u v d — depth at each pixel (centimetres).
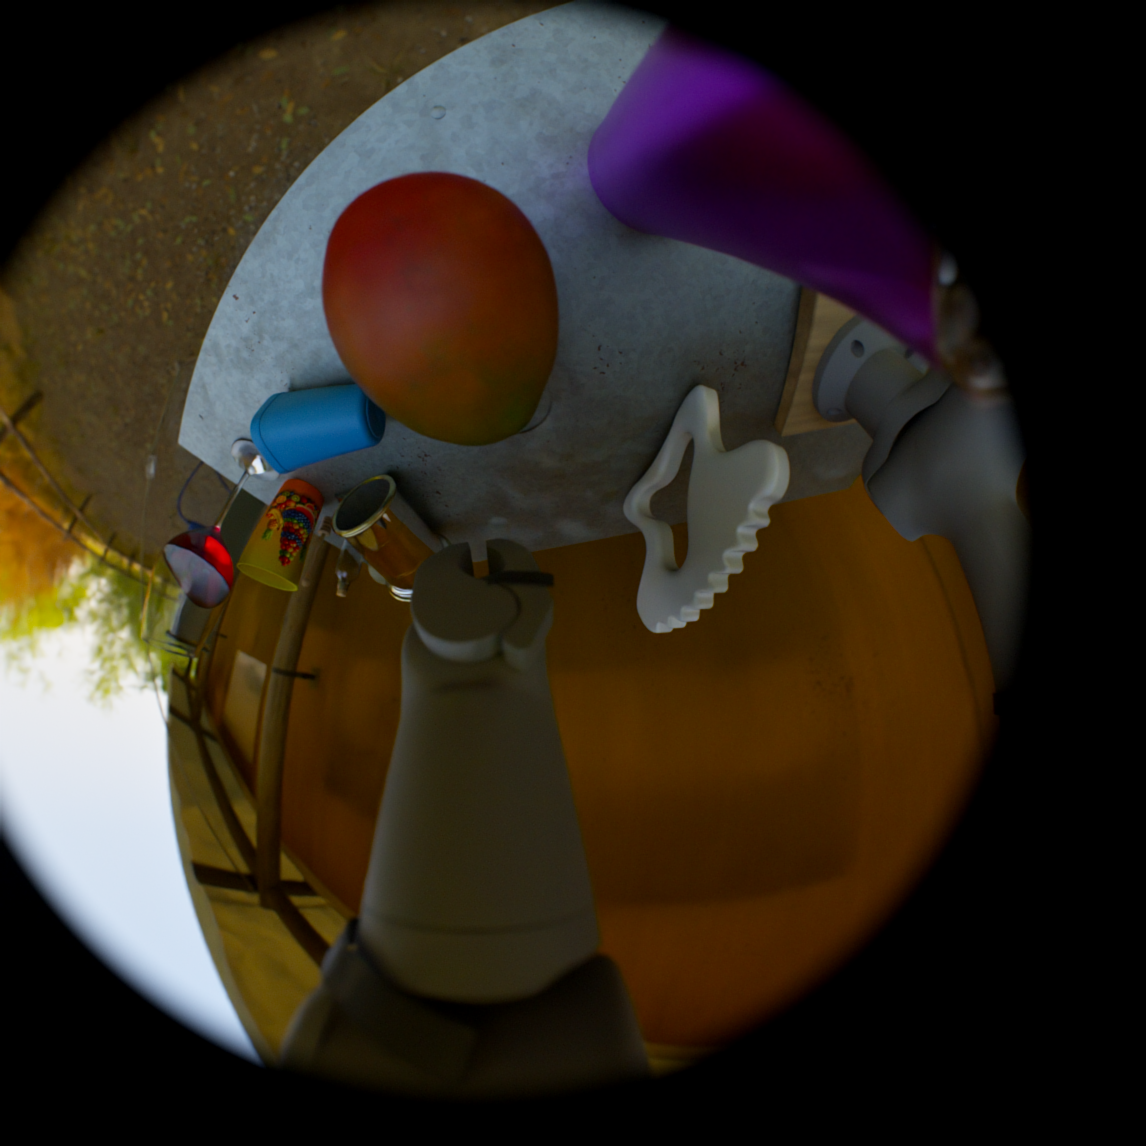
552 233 8.2
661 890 19.9
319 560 110.3
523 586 11.6
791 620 33.2
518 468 25.6
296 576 25.9
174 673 249.5
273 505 25.5
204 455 22.8
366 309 6.4
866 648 18.3
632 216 5.3
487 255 5.3
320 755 77.5
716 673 39.1
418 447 23.9
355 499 28.3
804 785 16.3
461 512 33.0
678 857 23.1
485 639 8.9
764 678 32.5
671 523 30.9
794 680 28.0
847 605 24.7
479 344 7.7
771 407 13.3
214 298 41.9
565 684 55.0
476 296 6.3
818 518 35.1
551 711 8.4
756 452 9.5
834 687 21.1
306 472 27.0
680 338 11.9
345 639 100.3
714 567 13.3
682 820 27.6
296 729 90.8
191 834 37.9
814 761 17.3
